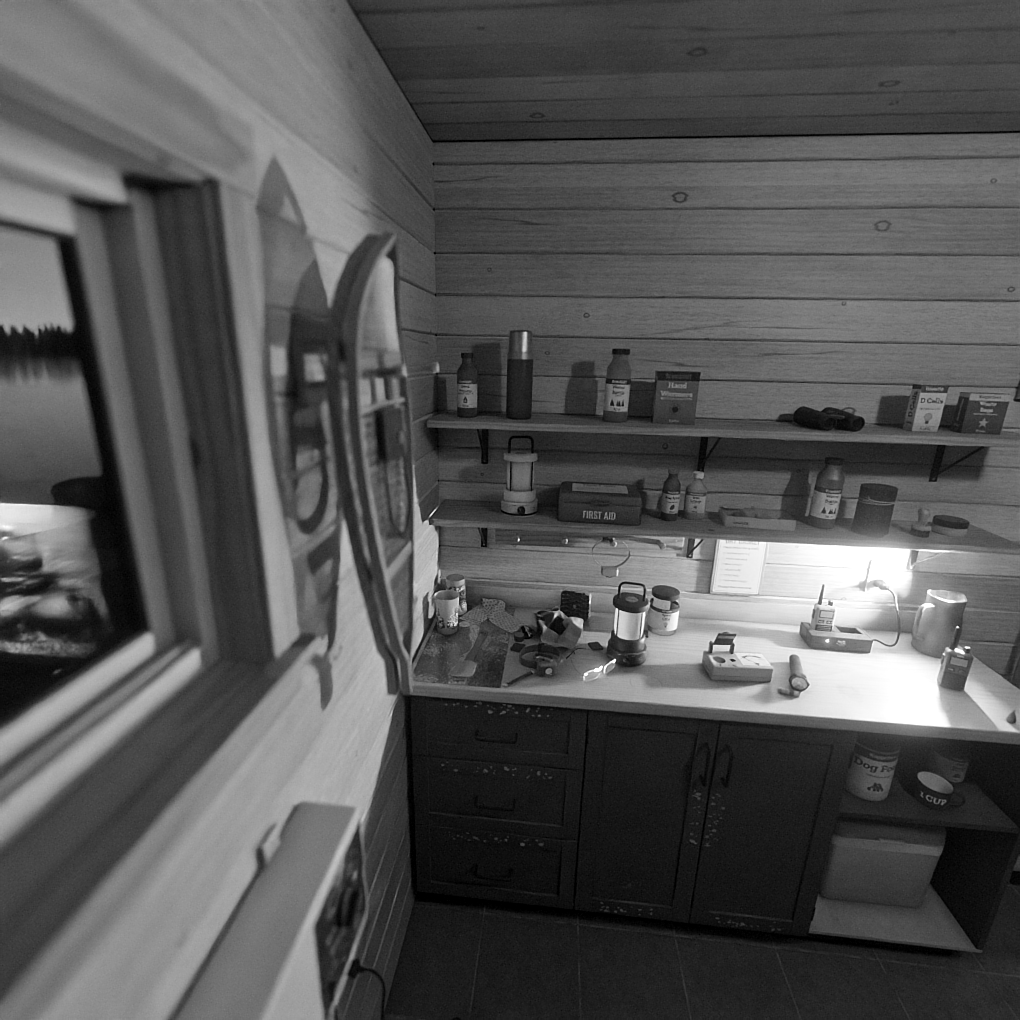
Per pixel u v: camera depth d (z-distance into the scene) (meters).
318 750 0.946
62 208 0.529
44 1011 0.421
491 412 1.744
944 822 1.446
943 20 0.945
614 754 1.472
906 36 0.993
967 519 1.676
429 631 1.722
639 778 1.486
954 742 1.534
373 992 1.344
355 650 1.104
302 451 0.834
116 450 0.611
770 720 1.365
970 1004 1.501
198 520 0.694
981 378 1.560
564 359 1.664
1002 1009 1.491
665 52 1.062
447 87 1.220
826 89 1.193
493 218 1.573
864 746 1.481
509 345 1.540
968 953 1.631
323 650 0.947
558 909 1.735
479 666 1.533
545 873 1.617
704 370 1.632
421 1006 1.470
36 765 0.504
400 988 1.511
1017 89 1.180
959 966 1.595
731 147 1.463
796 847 1.497
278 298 0.742
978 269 1.485
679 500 1.752
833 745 1.389
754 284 1.552
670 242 1.544
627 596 1.563
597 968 1.570
